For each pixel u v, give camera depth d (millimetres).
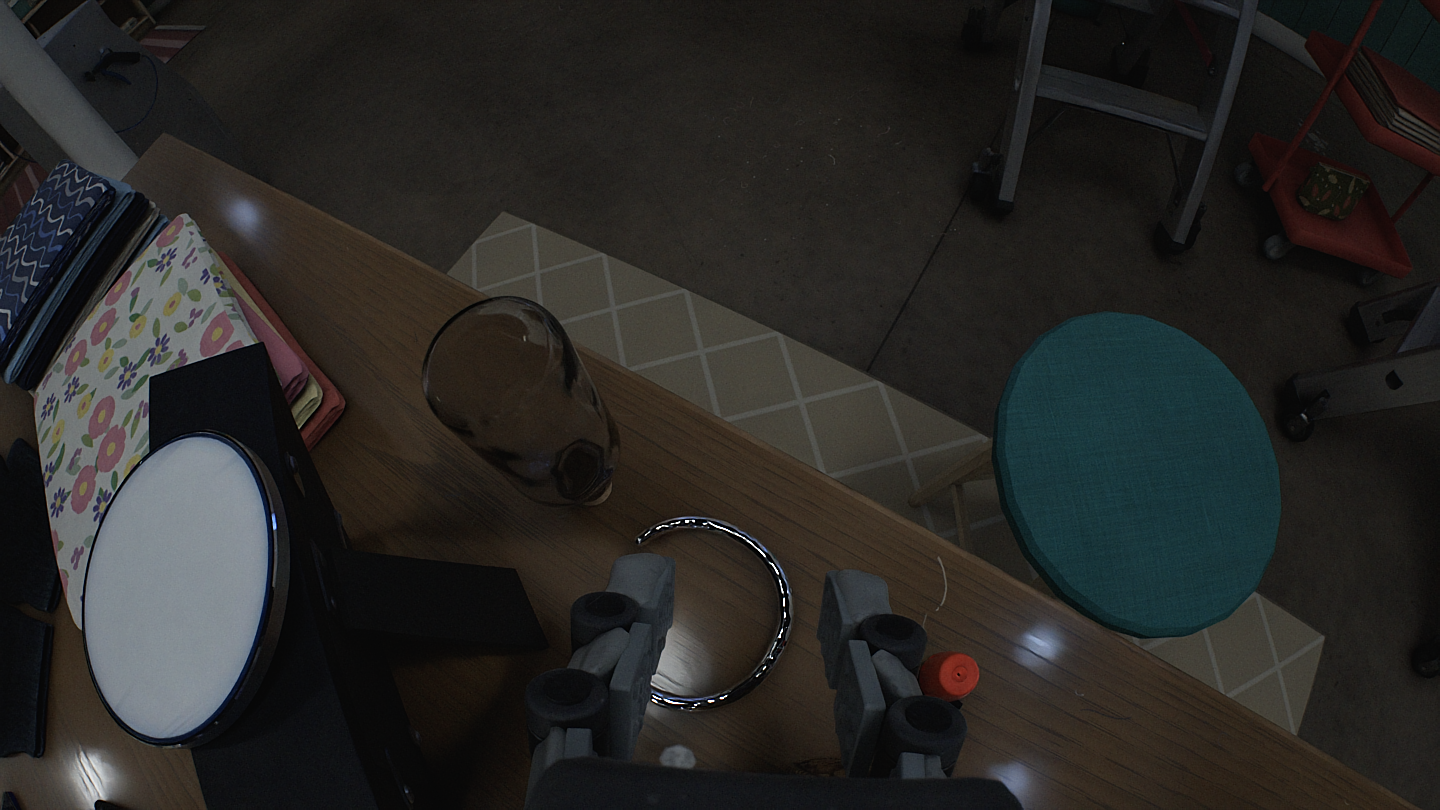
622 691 96
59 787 212
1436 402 882
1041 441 511
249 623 98
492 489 252
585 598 120
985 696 199
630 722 98
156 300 256
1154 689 188
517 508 247
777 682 211
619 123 1431
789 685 210
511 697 218
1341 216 972
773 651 209
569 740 83
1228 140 1240
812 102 1388
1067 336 547
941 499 986
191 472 113
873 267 1179
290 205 350
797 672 211
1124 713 187
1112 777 179
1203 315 1055
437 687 222
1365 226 980
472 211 1375
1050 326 1087
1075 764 184
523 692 219
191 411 132
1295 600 817
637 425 255
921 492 918
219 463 113
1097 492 487
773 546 230
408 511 253
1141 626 439
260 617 98
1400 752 642
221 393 138
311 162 1585
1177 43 1419
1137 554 461
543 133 1455
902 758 82
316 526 163
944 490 848
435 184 1437
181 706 92
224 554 104
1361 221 987
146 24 2831
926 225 1206
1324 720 720
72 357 255
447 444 263
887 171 1274
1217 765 171
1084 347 540
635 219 1295
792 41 1501
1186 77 1350
